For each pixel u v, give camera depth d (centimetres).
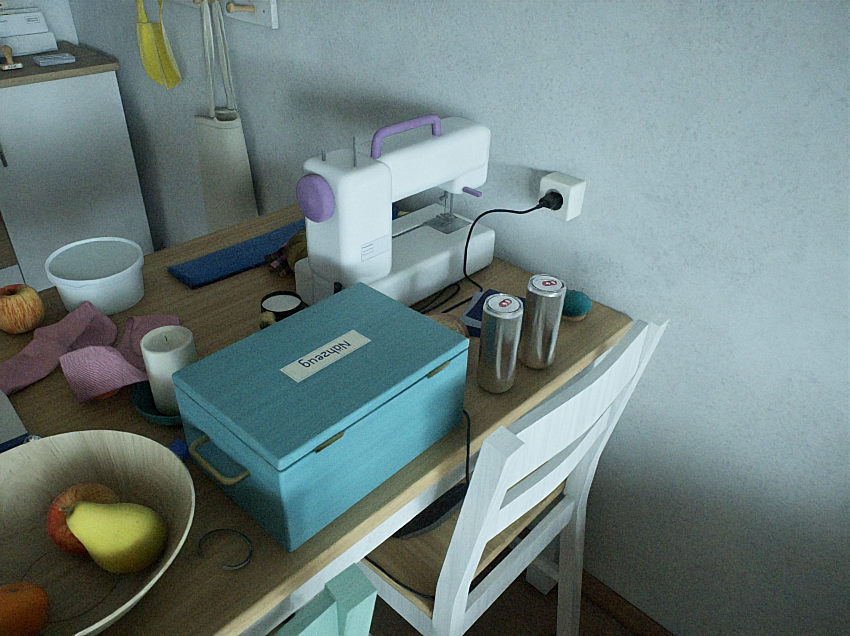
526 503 96.0
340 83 152.2
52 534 70.7
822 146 89.0
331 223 103.5
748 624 128.7
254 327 114.3
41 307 111.6
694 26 94.5
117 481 79.1
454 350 86.2
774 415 108.4
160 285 124.9
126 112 239.6
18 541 74.8
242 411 75.1
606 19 103.0
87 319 110.2
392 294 113.8
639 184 109.6
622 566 147.3
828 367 99.5
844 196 89.5
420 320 91.1
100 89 218.1
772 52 89.0
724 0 90.6
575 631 144.8
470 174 119.9
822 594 114.9
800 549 114.5
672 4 95.5
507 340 95.5
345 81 150.7
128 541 67.6
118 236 242.8
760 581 122.9
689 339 114.0
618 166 111.0
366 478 82.6
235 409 75.3
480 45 121.2
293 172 179.3
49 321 114.3
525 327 103.4
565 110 114.0
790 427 107.3
